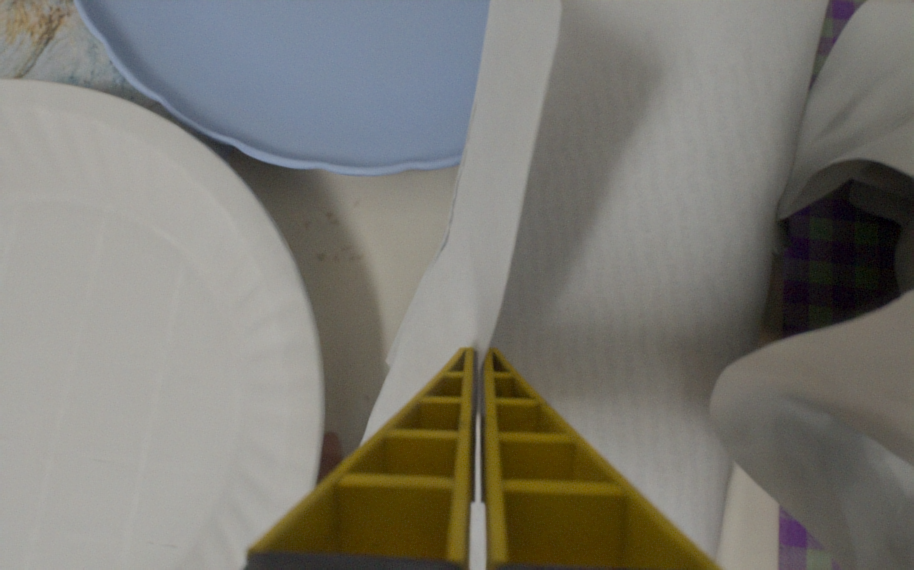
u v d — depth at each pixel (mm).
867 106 151
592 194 145
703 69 136
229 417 165
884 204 166
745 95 133
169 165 156
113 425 165
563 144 151
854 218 173
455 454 87
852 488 143
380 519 75
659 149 138
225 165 155
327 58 181
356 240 176
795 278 170
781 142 132
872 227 173
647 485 130
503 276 100
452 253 143
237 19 183
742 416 124
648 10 142
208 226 160
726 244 128
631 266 136
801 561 156
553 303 142
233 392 166
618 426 132
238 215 151
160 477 162
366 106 178
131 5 180
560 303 141
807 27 140
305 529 67
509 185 92
